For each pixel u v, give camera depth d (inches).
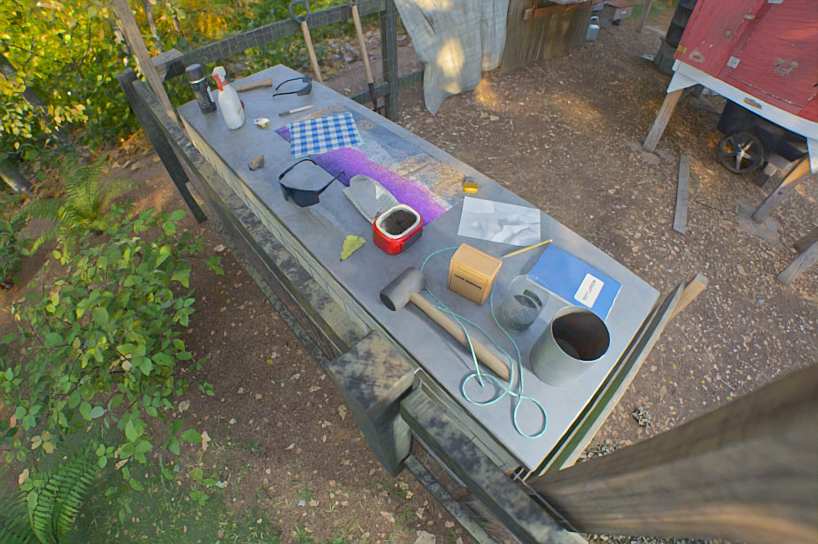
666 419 53.99
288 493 49.72
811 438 4.43
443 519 47.42
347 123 47.64
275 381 60.64
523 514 15.09
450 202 37.73
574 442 32.70
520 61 132.69
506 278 31.78
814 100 58.65
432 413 18.24
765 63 61.49
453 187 39.18
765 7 56.88
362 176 37.44
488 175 92.98
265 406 57.95
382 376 17.79
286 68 60.98
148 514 46.19
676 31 129.14
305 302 23.99
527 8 114.38
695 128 113.45
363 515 47.96
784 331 62.09
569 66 140.62
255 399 58.65
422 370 28.18
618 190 89.72
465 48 103.63
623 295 30.38
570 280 31.08
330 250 34.09
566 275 31.42
